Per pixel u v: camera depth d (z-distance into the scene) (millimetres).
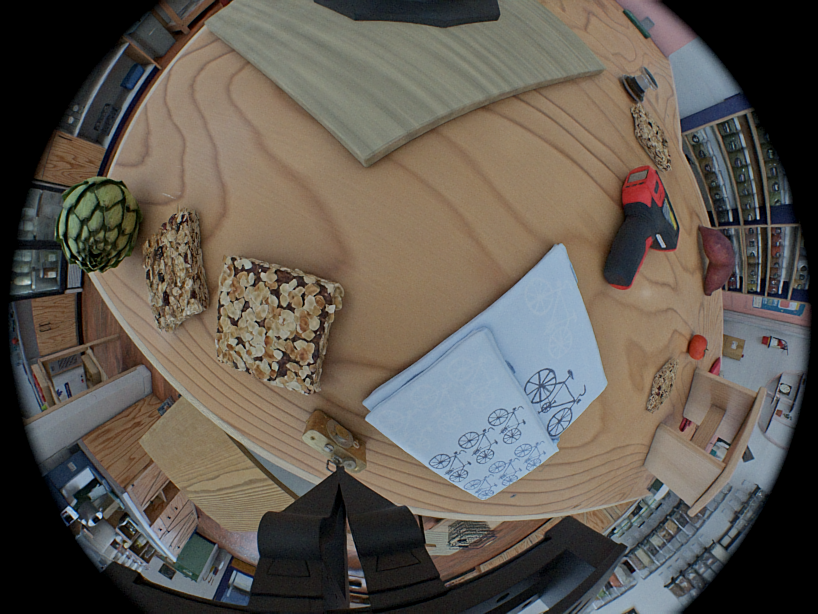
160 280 105
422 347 155
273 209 126
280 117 109
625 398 201
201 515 1470
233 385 147
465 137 128
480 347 138
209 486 410
